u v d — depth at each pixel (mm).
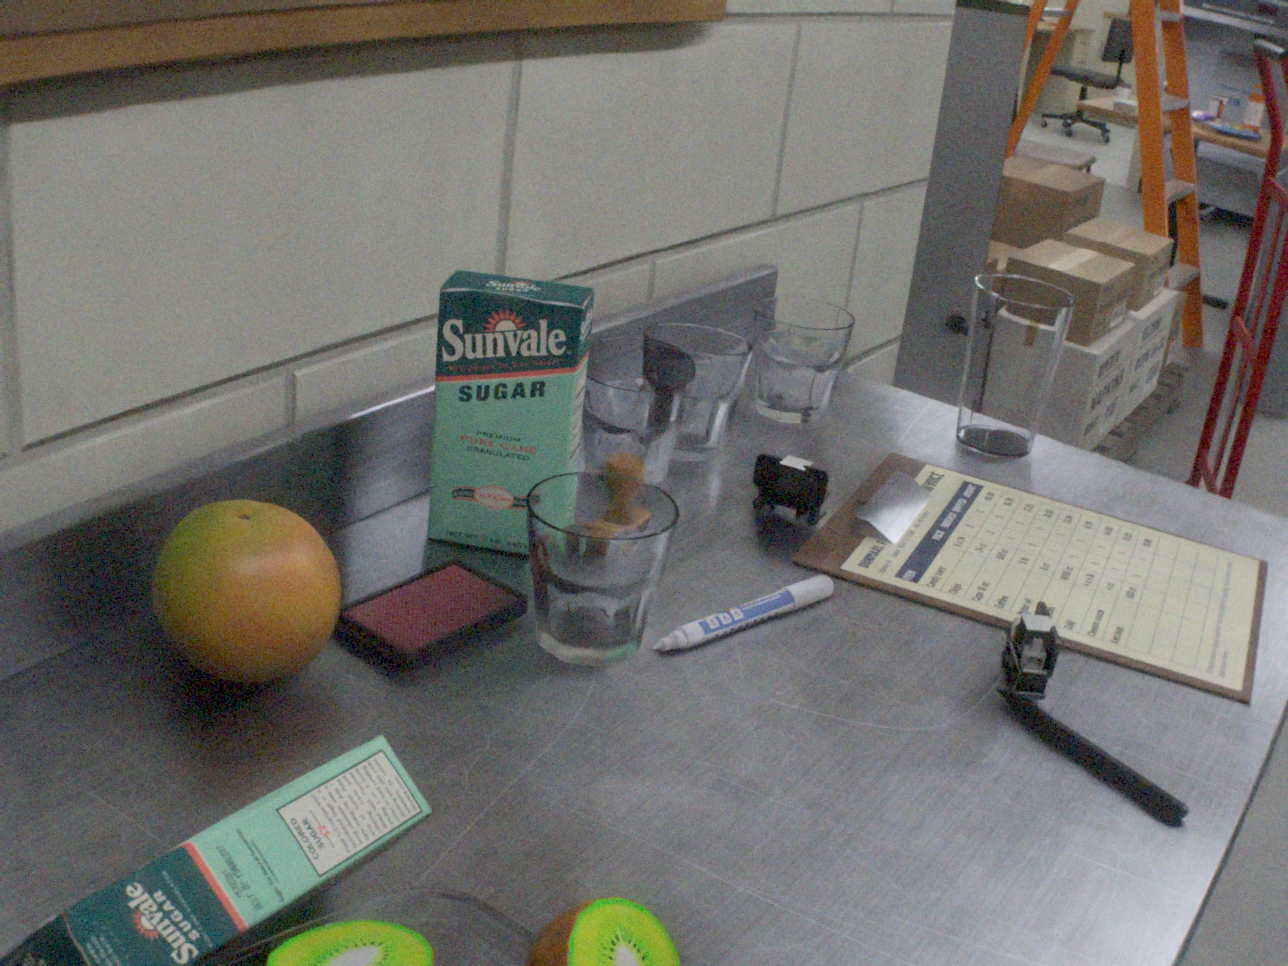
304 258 817
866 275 1540
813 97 1297
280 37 714
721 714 748
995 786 708
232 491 797
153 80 675
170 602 679
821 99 1312
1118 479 1120
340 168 817
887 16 1376
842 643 831
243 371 805
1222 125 4861
